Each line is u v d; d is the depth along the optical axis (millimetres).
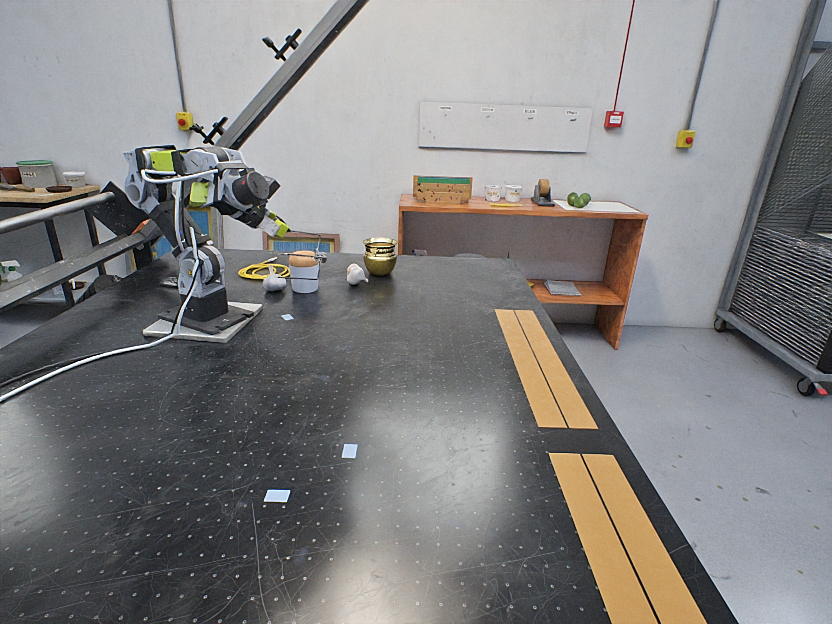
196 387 866
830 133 2567
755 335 2894
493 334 1113
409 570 538
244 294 1292
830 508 1817
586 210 2691
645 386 2592
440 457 714
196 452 707
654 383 2624
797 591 1491
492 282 1450
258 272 1463
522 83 2755
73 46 2704
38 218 1238
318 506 619
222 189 915
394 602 503
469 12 2620
